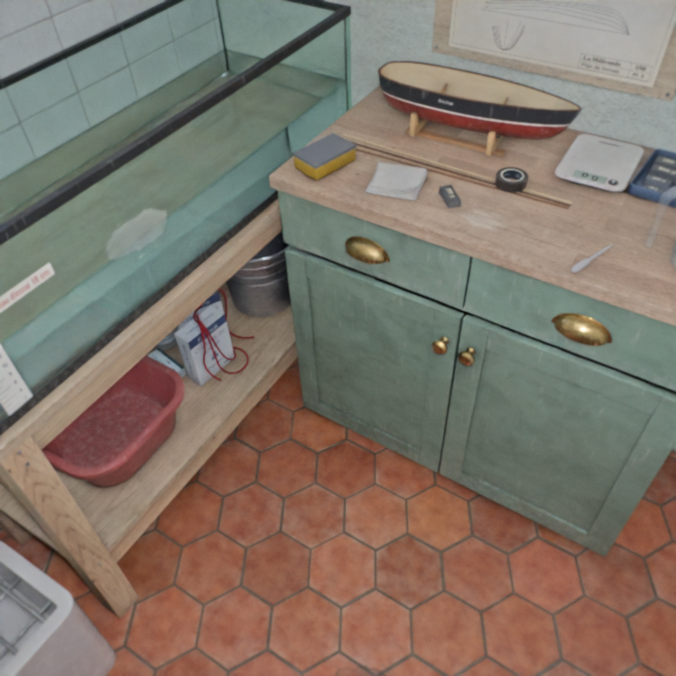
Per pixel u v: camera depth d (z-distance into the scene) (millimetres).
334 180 1253
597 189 1201
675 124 1244
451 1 1315
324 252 1345
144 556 1625
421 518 1670
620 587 1534
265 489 1744
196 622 1510
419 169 1227
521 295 1129
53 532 1205
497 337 1228
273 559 1607
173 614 1524
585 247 1086
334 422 1889
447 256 1164
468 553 1601
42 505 1142
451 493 1719
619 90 1250
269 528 1664
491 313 1196
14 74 1221
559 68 1282
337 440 1845
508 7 1261
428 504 1696
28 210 914
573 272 1044
